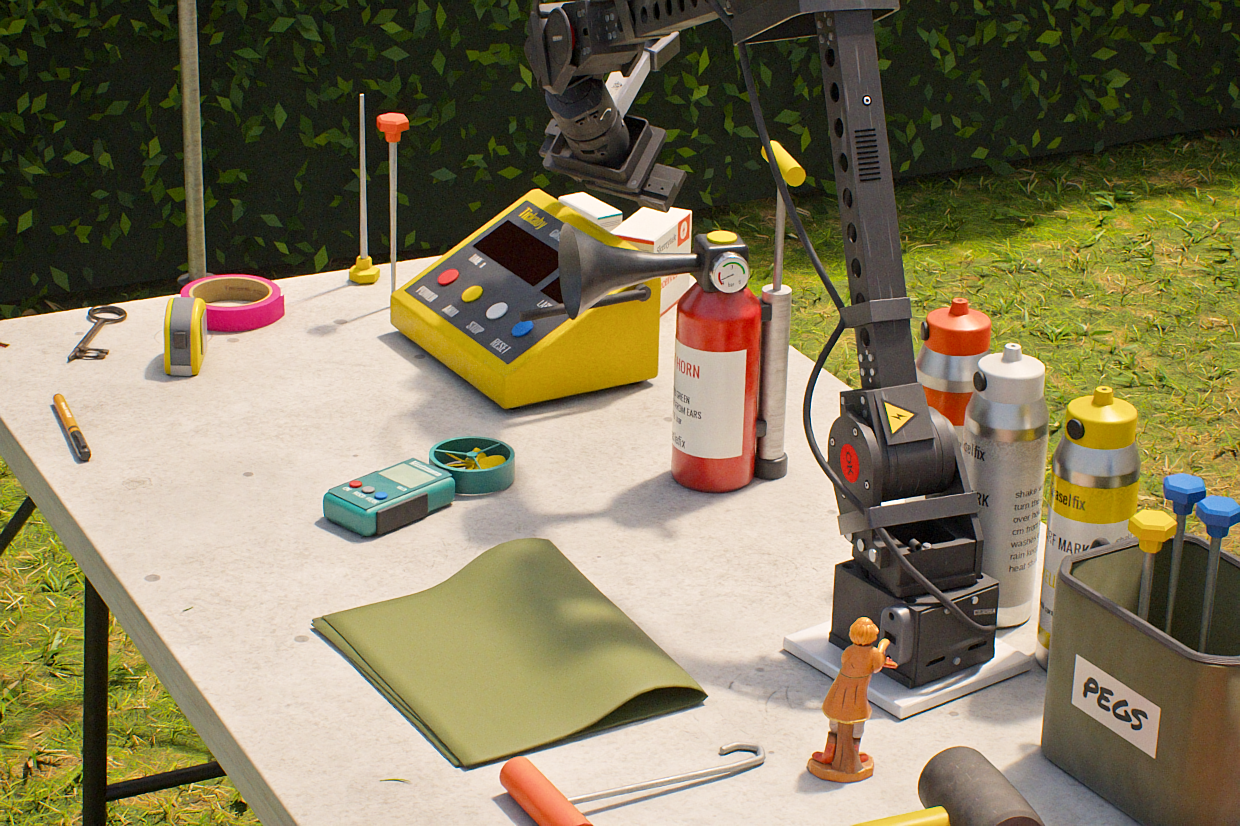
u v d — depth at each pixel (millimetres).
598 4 2572
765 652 2245
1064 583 2039
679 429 2504
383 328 2850
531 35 2707
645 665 2164
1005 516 2248
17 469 2599
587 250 2402
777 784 2061
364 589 2328
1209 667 1929
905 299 2184
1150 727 1987
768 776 2071
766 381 2510
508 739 2101
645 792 2047
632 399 2701
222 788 3456
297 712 2141
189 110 3480
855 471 2179
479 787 2048
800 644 2234
